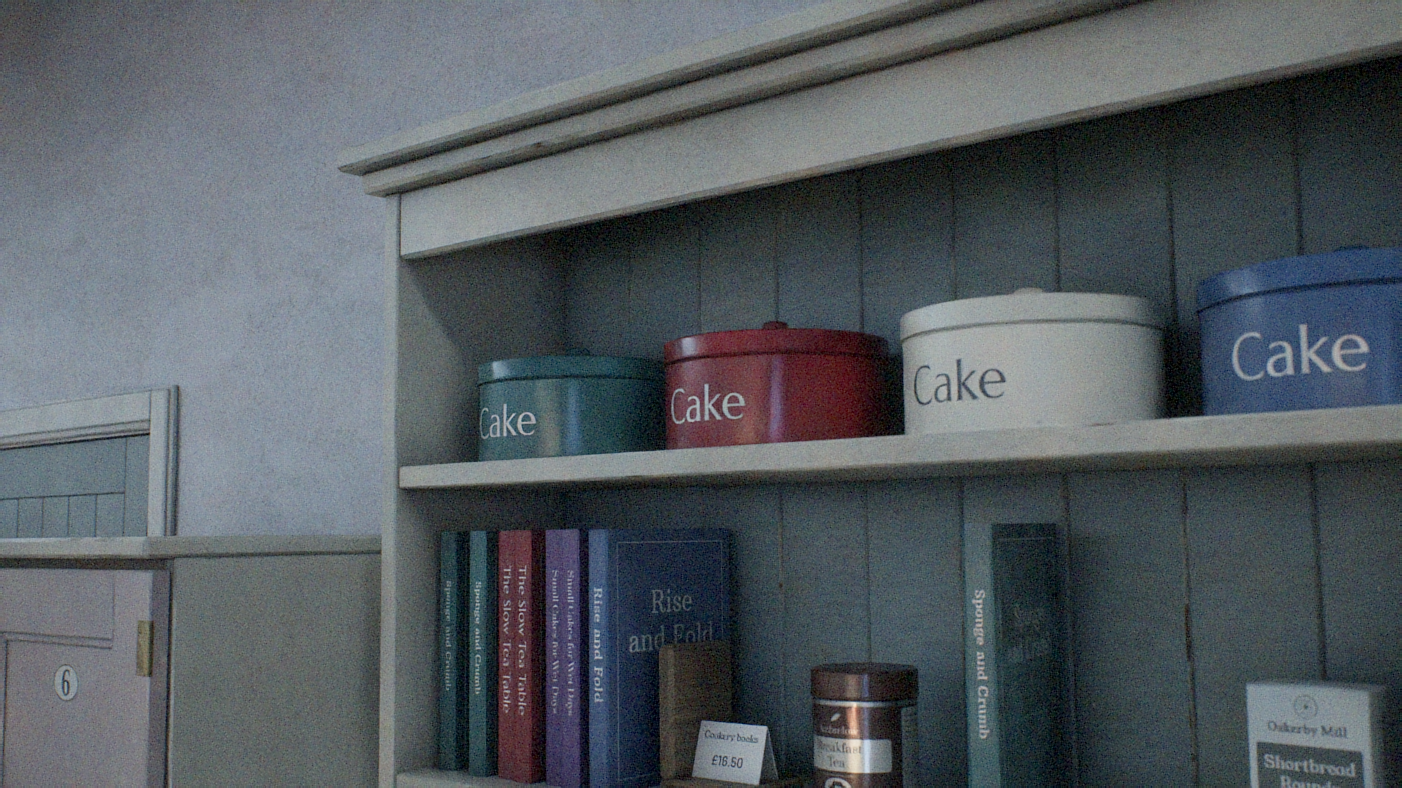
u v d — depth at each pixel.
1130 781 1.135
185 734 1.278
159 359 2.331
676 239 1.491
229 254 2.216
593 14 1.726
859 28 1.038
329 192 2.055
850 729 1.116
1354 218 1.055
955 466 1.054
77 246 2.543
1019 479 1.216
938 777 1.246
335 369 2.016
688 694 1.266
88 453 2.468
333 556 1.416
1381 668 1.021
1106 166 1.185
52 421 2.515
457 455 1.457
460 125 1.304
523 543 1.326
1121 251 1.171
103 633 1.314
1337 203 1.063
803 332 1.164
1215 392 0.939
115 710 1.290
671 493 1.471
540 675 1.316
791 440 1.155
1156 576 1.133
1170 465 1.078
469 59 1.872
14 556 1.428
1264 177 1.100
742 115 1.140
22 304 2.669
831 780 1.122
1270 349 0.890
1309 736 0.908
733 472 1.126
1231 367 0.919
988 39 1.002
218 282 2.231
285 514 2.070
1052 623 1.159
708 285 1.458
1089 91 0.947
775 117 1.118
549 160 1.283
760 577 1.388
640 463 1.189
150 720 1.257
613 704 1.245
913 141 1.033
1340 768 0.893
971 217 1.265
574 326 1.580
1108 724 1.150
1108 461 1.004
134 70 2.454
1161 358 1.050
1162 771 1.119
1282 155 1.092
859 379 1.186
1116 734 1.145
